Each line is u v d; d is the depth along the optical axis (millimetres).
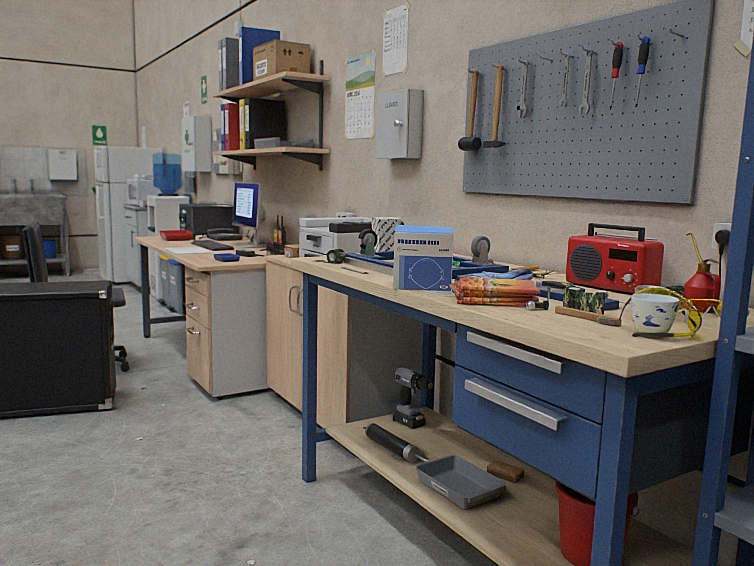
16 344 3051
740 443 1574
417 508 2353
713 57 1712
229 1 4845
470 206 2604
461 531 1817
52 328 3089
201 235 4790
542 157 2231
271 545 2097
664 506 1927
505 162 2389
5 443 2823
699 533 1353
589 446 1301
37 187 7398
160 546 2077
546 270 2273
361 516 2289
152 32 6948
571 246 1937
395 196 3072
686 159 1777
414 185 2931
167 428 3029
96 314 3140
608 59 1973
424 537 2165
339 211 3565
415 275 1786
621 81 1939
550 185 2208
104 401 3219
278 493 2439
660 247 1789
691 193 1773
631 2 1912
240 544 2099
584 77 2017
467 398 1629
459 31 2592
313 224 3010
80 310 3115
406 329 2817
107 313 3155
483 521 1868
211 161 5455
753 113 1204
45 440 2864
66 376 3144
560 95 2144
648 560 1694
